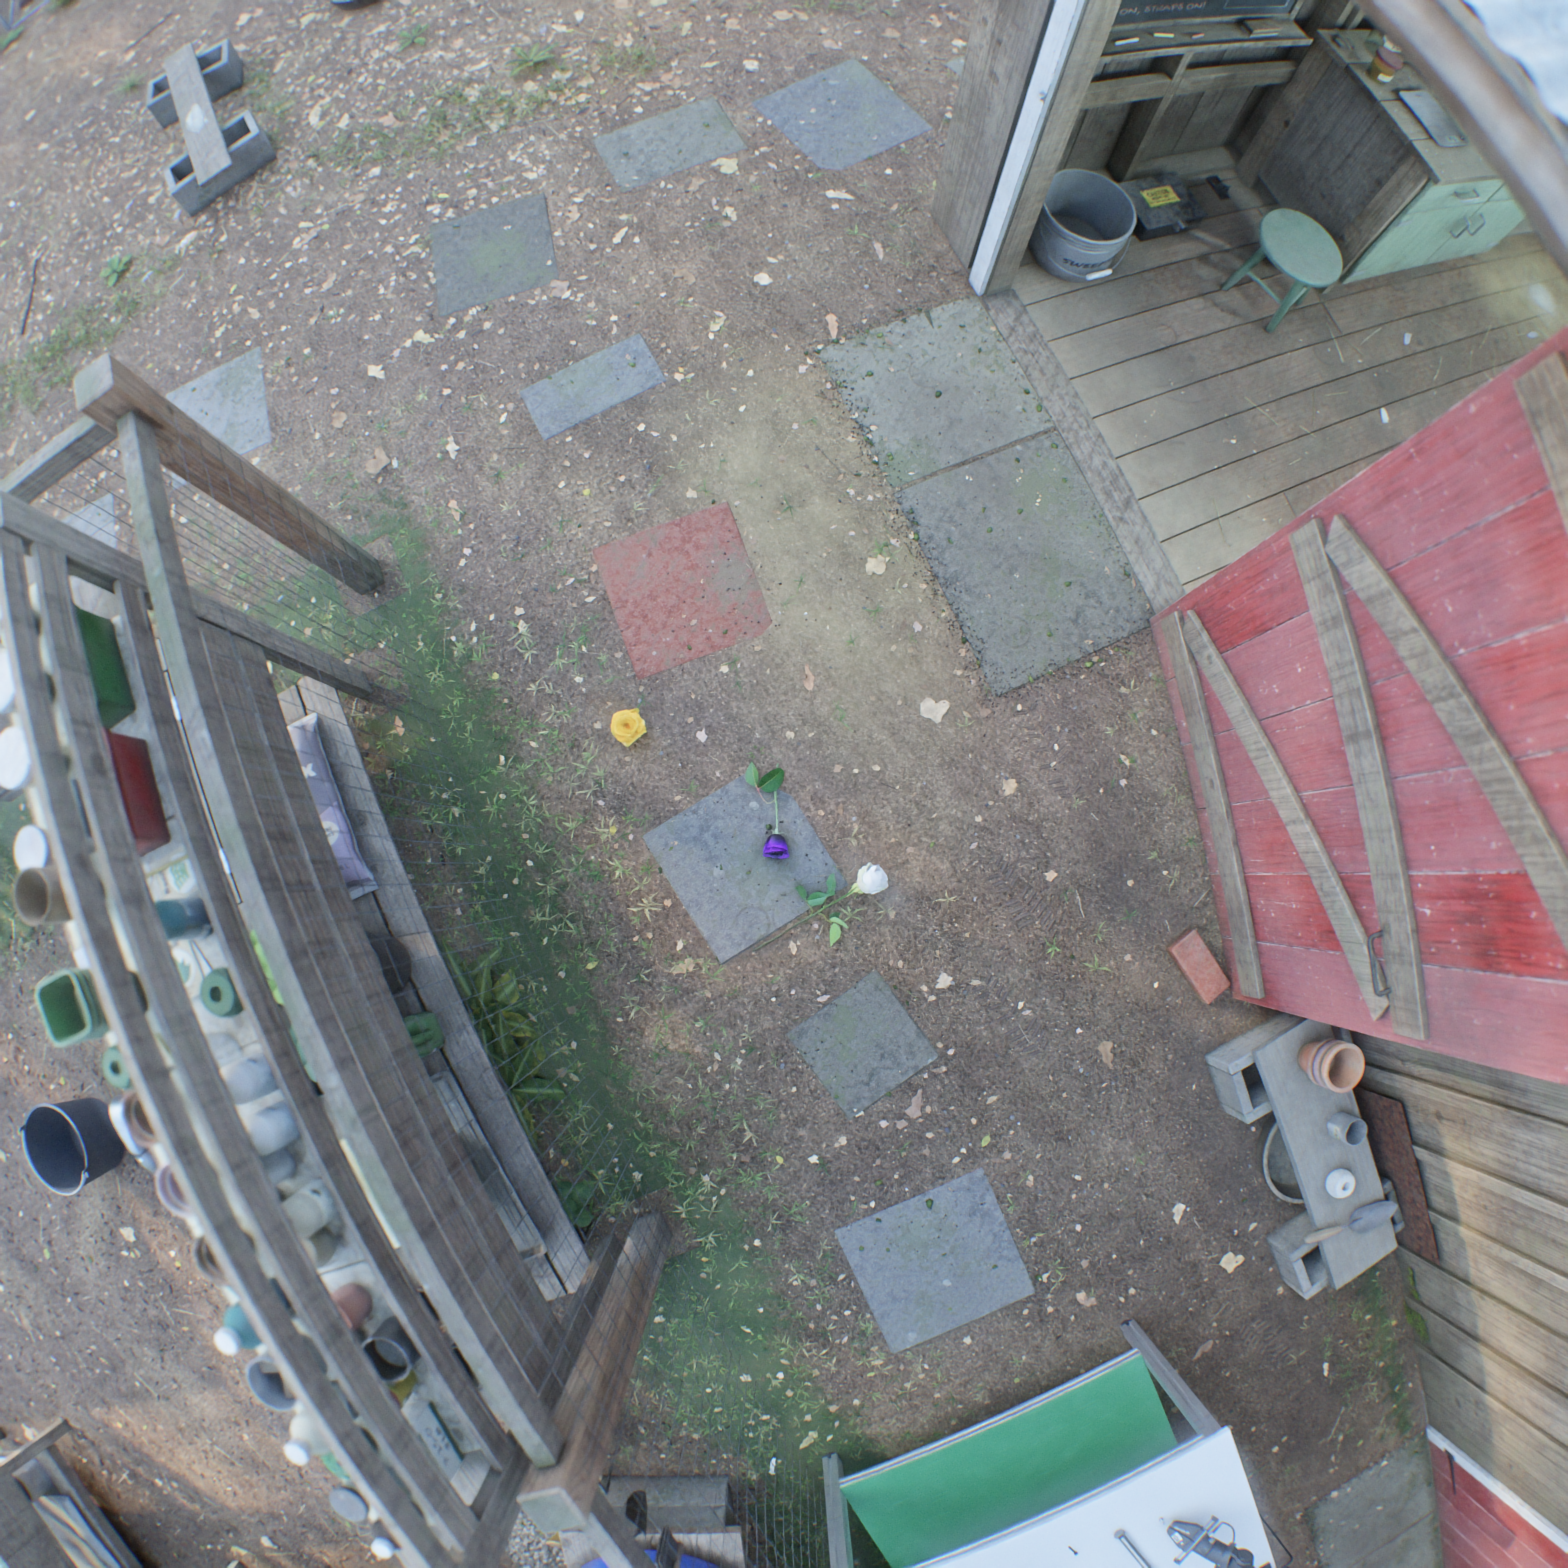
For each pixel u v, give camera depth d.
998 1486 2.429
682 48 2.959
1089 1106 2.736
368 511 2.840
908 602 2.823
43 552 1.258
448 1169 1.906
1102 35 1.668
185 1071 1.192
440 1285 1.375
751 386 2.864
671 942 2.764
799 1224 2.714
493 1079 2.541
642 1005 2.753
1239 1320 2.688
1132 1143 2.728
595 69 2.951
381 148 2.934
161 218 2.926
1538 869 1.280
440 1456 1.398
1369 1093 2.558
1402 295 2.911
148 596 1.617
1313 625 1.906
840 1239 2.709
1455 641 1.429
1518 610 1.239
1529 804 1.284
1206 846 2.742
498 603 2.822
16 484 1.466
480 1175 2.520
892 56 2.958
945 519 2.836
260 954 1.819
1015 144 2.138
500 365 2.870
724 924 2.763
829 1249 2.704
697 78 2.948
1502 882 1.409
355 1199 1.481
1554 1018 1.284
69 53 3.025
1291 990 2.333
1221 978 2.702
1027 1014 2.753
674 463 2.848
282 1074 1.454
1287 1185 2.707
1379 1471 2.633
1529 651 1.234
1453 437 1.278
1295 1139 2.503
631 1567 1.342
